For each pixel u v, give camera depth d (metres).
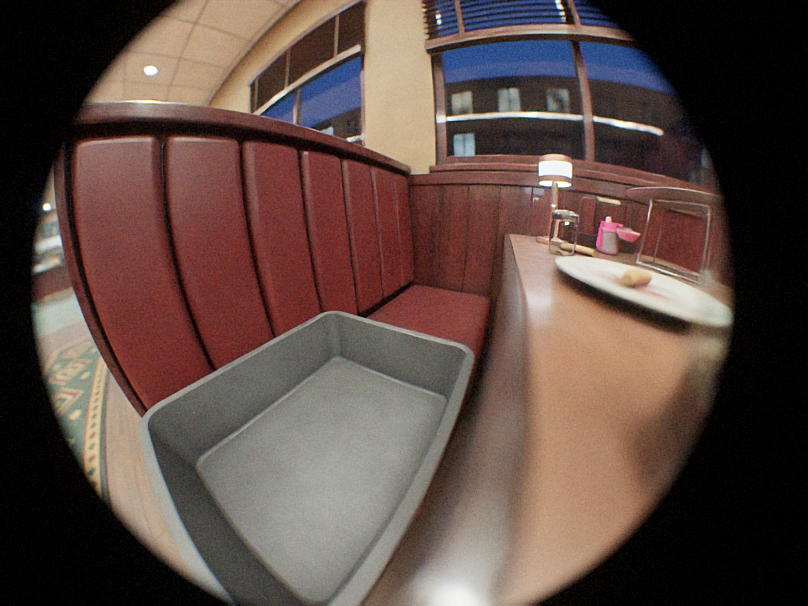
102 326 0.174
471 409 0.829
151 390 0.219
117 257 0.178
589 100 0.454
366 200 0.707
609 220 0.416
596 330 0.099
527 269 0.244
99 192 0.137
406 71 0.778
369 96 0.924
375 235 0.772
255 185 0.376
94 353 0.852
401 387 0.434
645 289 0.139
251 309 0.399
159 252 0.238
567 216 0.316
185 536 0.066
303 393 0.412
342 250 0.629
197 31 0.746
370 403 0.393
